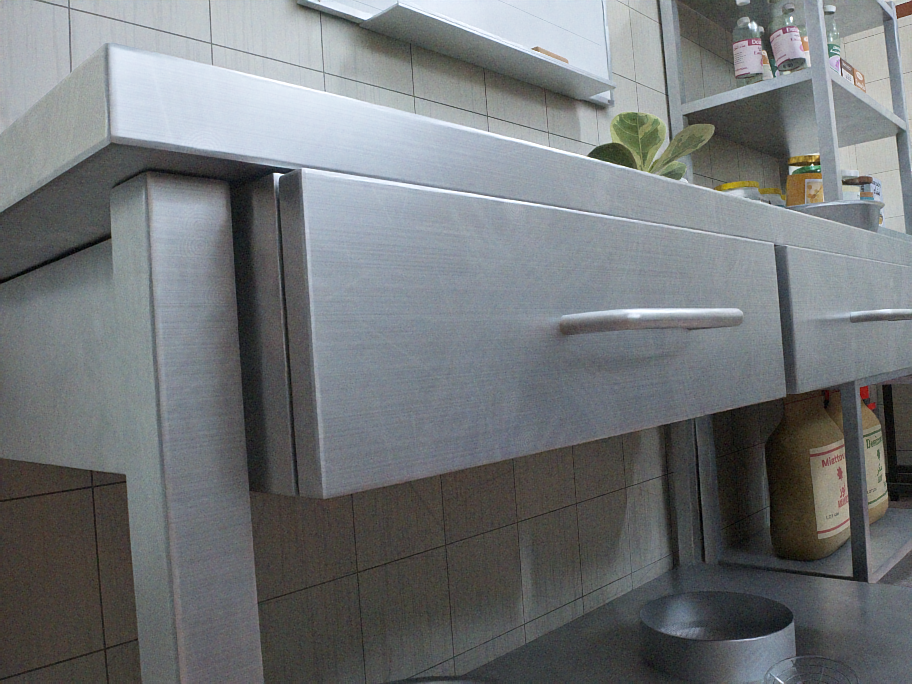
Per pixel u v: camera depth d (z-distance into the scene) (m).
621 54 1.928
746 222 0.684
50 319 0.519
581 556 1.656
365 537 1.238
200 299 0.328
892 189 3.251
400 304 0.350
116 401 0.448
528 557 1.528
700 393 0.554
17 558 0.869
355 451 0.325
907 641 1.303
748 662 1.207
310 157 0.344
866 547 1.761
